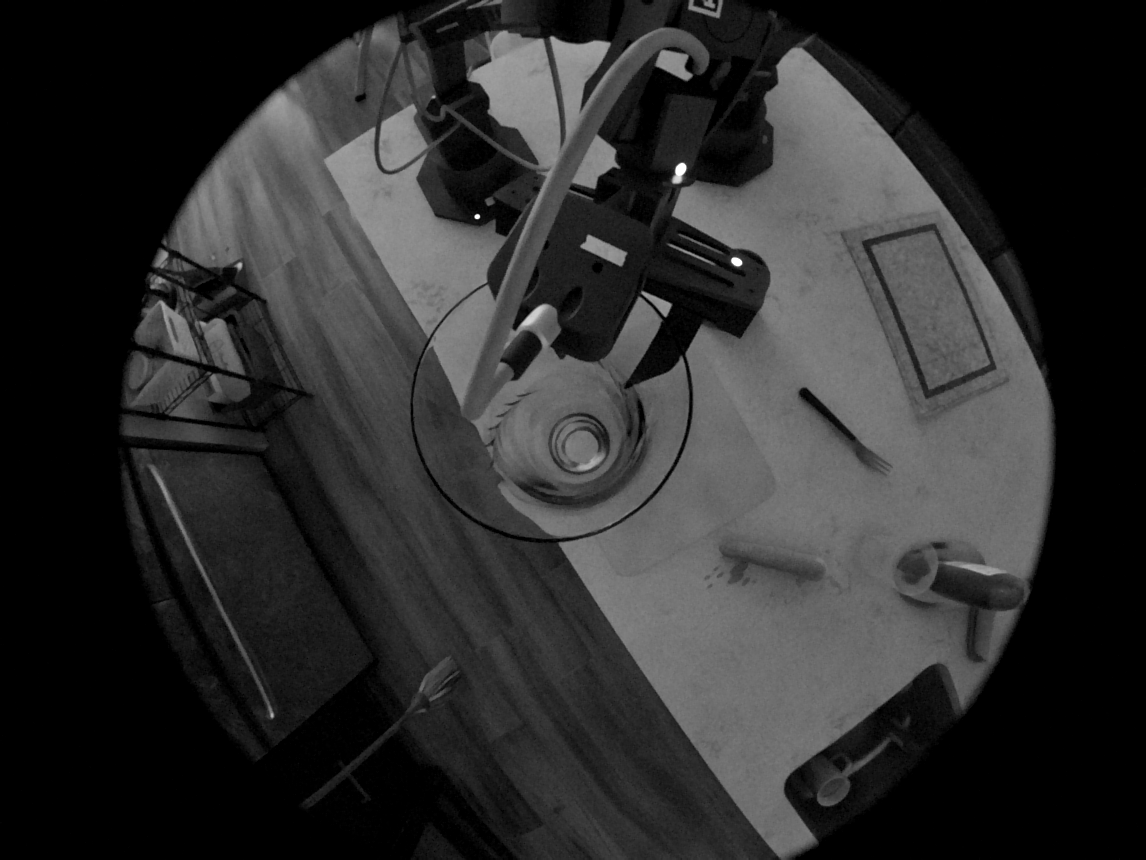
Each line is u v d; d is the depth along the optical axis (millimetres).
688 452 644
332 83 1706
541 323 124
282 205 1655
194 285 1510
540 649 1515
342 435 1578
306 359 1601
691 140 166
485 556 1541
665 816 1461
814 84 696
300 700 1014
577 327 128
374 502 1558
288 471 1569
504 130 679
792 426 648
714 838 1449
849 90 1365
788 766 607
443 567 1539
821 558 608
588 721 1494
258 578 1138
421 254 672
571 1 145
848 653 620
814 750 609
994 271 1615
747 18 123
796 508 638
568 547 636
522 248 93
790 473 642
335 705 1257
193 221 1661
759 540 635
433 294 667
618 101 151
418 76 1698
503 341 99
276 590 1178
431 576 1537
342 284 1623
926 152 1255
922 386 647
